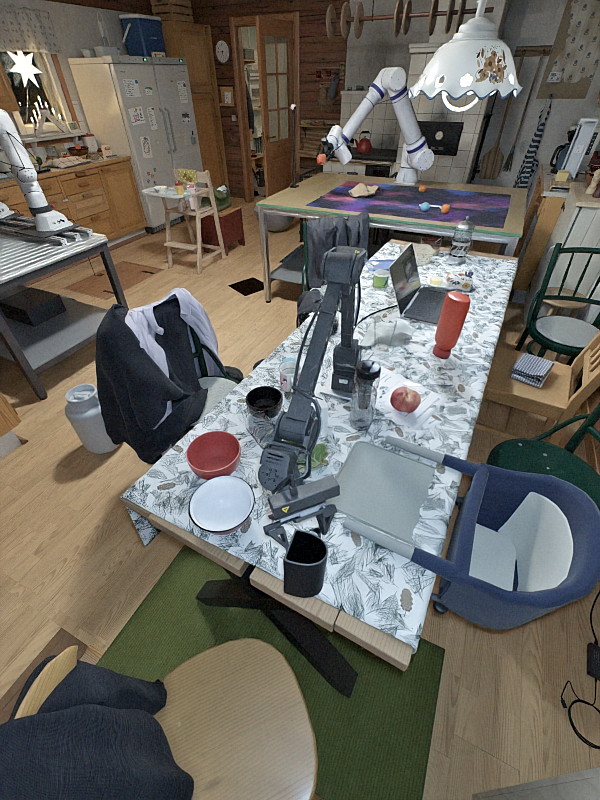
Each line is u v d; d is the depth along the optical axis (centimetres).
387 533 92.1
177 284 382.2
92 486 195.0
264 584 83.6
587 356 178.9
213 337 193.8
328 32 359.8
